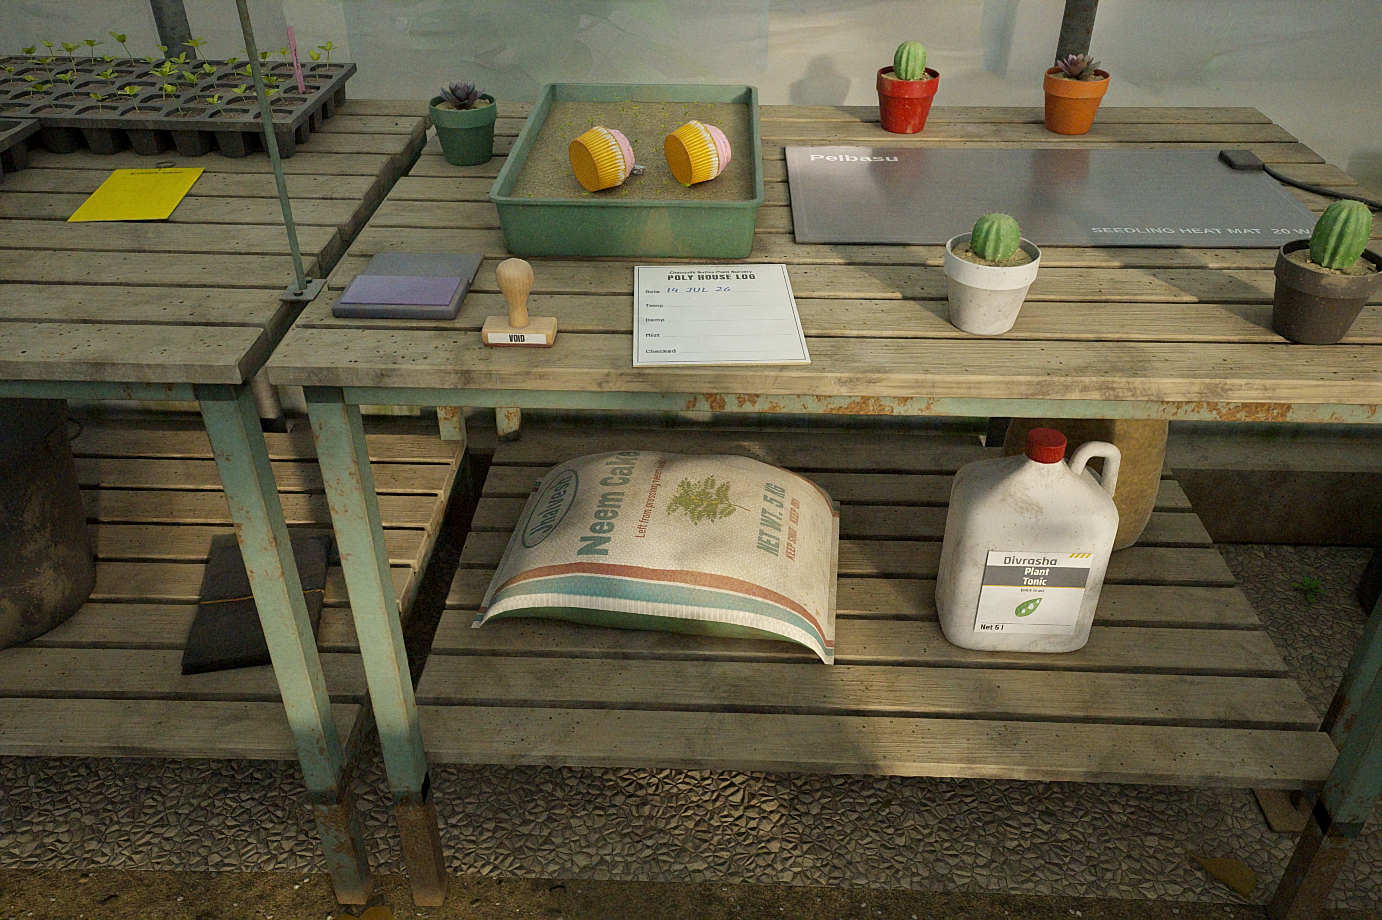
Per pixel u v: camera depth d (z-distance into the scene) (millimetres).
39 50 1649
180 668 1386
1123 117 1503
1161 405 948
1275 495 1919
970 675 1376
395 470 1748
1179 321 999
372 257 1105
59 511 1392
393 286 1027
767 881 1403
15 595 1378
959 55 1608
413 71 1646
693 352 943
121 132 1373
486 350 952
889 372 921
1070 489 1298
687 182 1139
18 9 1618
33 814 1492
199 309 1015
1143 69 1612
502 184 1109
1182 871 1420
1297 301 944
